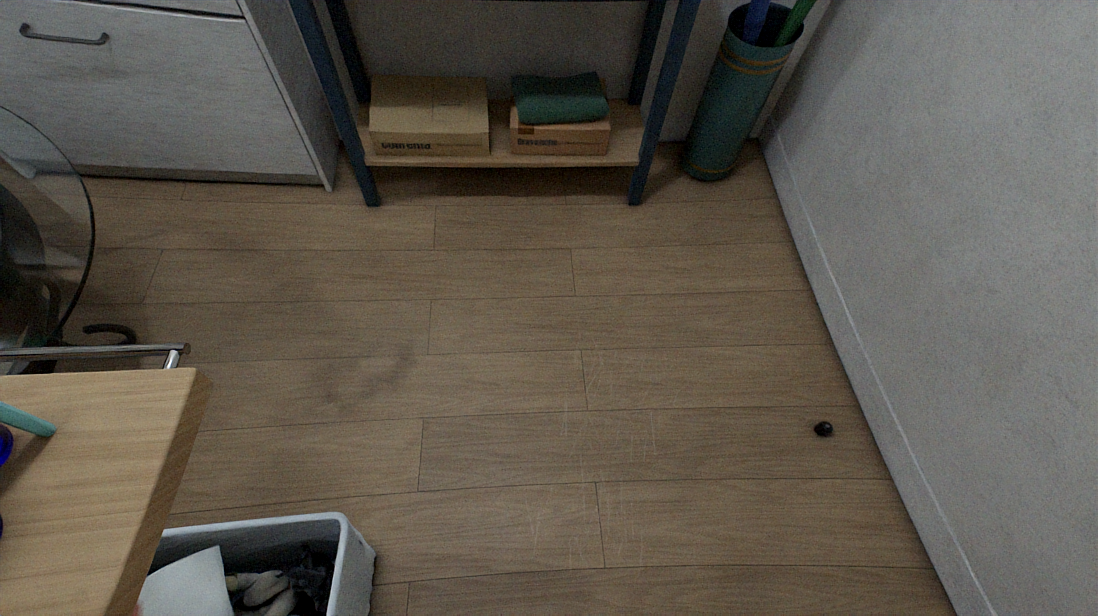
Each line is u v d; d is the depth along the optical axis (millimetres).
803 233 1738
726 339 1592
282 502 1315
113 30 1389
